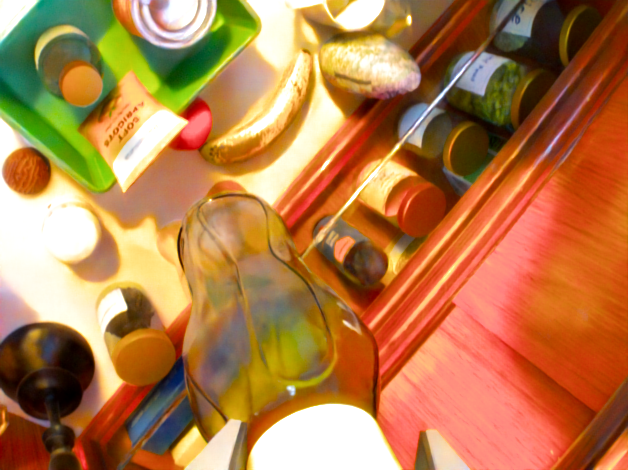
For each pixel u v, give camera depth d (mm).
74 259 539
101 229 605
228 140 614
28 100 501
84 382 647
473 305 480
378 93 575
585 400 376
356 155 732
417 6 696
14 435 601
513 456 396
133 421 700
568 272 440
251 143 620
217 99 613
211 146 610
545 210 485
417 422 462
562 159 497
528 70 836
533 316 439
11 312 583
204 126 551
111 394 703
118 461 734
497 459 402
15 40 471
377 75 560
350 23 591
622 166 457
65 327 621
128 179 473
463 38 741
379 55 563
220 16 568
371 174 649
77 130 539
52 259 587
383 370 492
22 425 630
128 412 674
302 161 708
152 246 648
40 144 453
